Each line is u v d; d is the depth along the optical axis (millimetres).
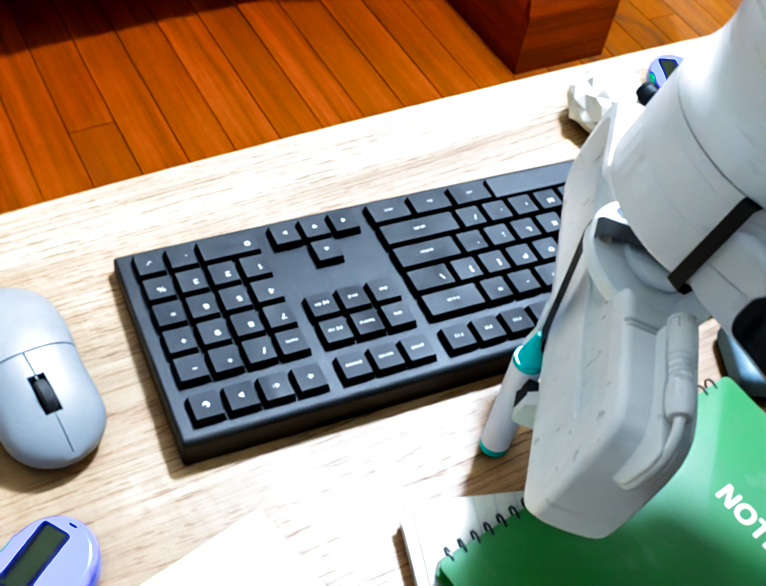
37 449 487
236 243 593
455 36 2055
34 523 468
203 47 1918
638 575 487
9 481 497
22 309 521
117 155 1705
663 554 496
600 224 421
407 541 497
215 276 574
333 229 614
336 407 536
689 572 492
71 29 1900
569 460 385
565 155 714
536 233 630
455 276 601
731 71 330
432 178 679
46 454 489
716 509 517
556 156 712
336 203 651
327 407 533
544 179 667
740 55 326
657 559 494
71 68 1829
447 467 541
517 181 662
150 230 614
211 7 2001
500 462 548
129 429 527
